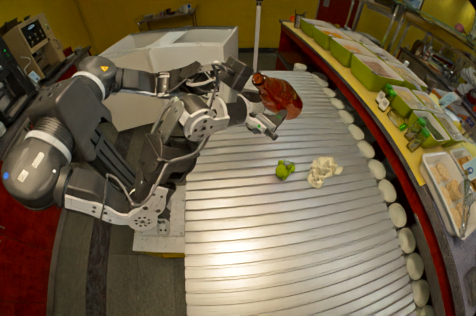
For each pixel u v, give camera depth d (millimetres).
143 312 911
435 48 2504
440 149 572
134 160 1643
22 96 842
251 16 2434
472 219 335
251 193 615
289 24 1489
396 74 743
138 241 786
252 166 678
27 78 833
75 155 287
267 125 301
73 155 286
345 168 666
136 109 1620
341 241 506
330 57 1022
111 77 364
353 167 668
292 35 1482
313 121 820
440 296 310
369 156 903
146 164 264
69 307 824
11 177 146
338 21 2498
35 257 778
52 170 202
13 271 549
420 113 604
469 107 977
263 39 2802
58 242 1101
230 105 282
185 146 298
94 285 972
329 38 999
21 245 685
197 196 610
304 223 549
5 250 542
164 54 1220
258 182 639
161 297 987
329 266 464
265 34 2722
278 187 627
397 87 711
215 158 700
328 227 548
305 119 827
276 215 569
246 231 541
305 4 2246
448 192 426
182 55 1213
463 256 290
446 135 518
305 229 538
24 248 704
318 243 509
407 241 611
